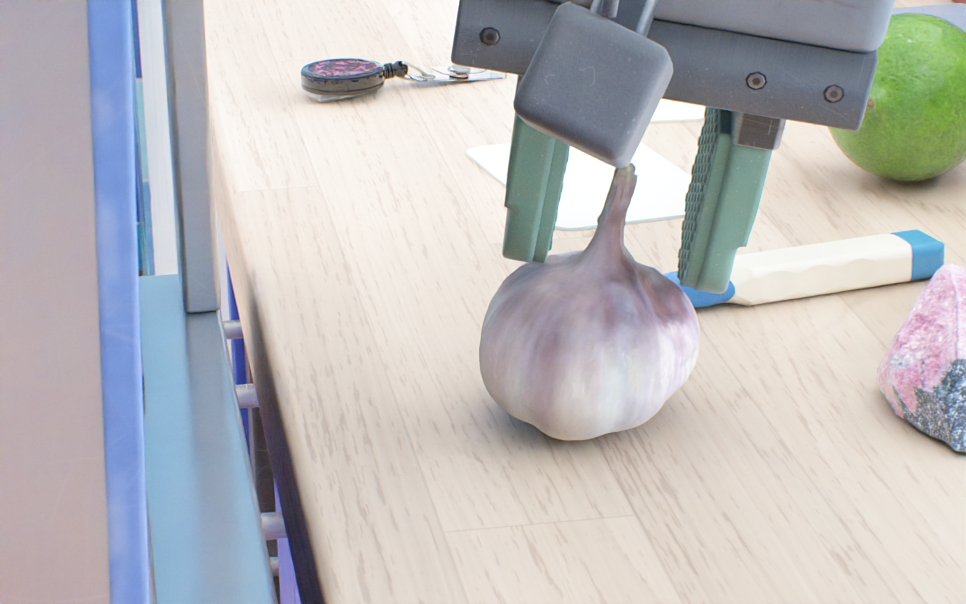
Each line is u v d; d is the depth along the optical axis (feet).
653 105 1.621
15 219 1.118
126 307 1.136
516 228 2.001
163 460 2.046
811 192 2.702
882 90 2.618
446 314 2.363
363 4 3.623
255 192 2.752
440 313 2.366
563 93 1.587
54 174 1.114
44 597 1.176
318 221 2.647
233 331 4.098
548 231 2.000
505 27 1.870
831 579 1.809
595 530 1.898
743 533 1.886
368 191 2.745
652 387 2.016
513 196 1.982
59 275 1.129
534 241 2.005
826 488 1.961
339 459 2.039
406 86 3.173
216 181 3.054
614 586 1.806
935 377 2.039
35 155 1.110
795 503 1.936
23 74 1.098
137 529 1.170
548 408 2.007
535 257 2.029
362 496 1.968
